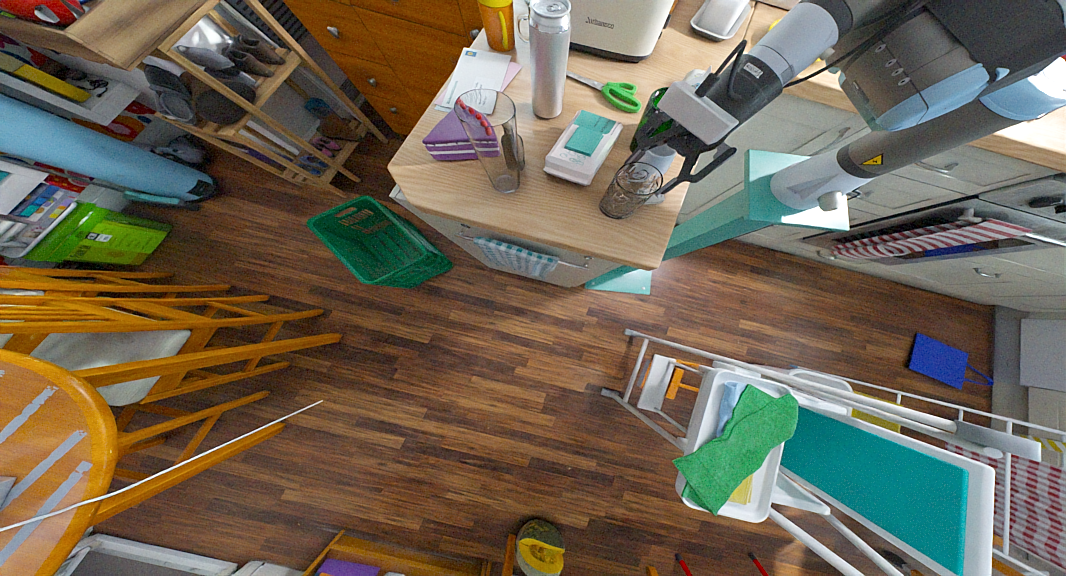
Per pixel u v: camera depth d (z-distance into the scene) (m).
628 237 0.403
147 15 0.593
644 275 1.321
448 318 1.215
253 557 0.982
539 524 1.014
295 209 1.263
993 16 0.159
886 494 0.507
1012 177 0.624
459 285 1.251
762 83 0.207
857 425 0.591
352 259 0.998
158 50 0.631
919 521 0.462
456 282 1.252
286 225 1.244
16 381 0.430
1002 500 0.719
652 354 1.256
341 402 1.110
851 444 0.580
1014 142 0.519
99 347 0.682
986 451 0.400
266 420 1.075
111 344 0.685
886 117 0.210
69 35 0.525
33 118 0.796
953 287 1.260
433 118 0.418
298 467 1.051
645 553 1.085
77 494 0.407
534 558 0.924
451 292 1.241
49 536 0.394
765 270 1.395
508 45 0.446
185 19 0.642
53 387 0.432
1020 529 0.677
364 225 1.155
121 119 1.107
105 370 0.534
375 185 1.320
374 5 0.688
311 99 1.135
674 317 1.302
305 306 1.177
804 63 0.197
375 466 1.072
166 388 0.748
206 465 0.822
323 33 0.819
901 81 0.192
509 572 0.912
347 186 1.307
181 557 0.951
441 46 0.759
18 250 0.898
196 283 1.161
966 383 1.353
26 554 0.388
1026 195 0.640
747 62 0.203
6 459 0.409
